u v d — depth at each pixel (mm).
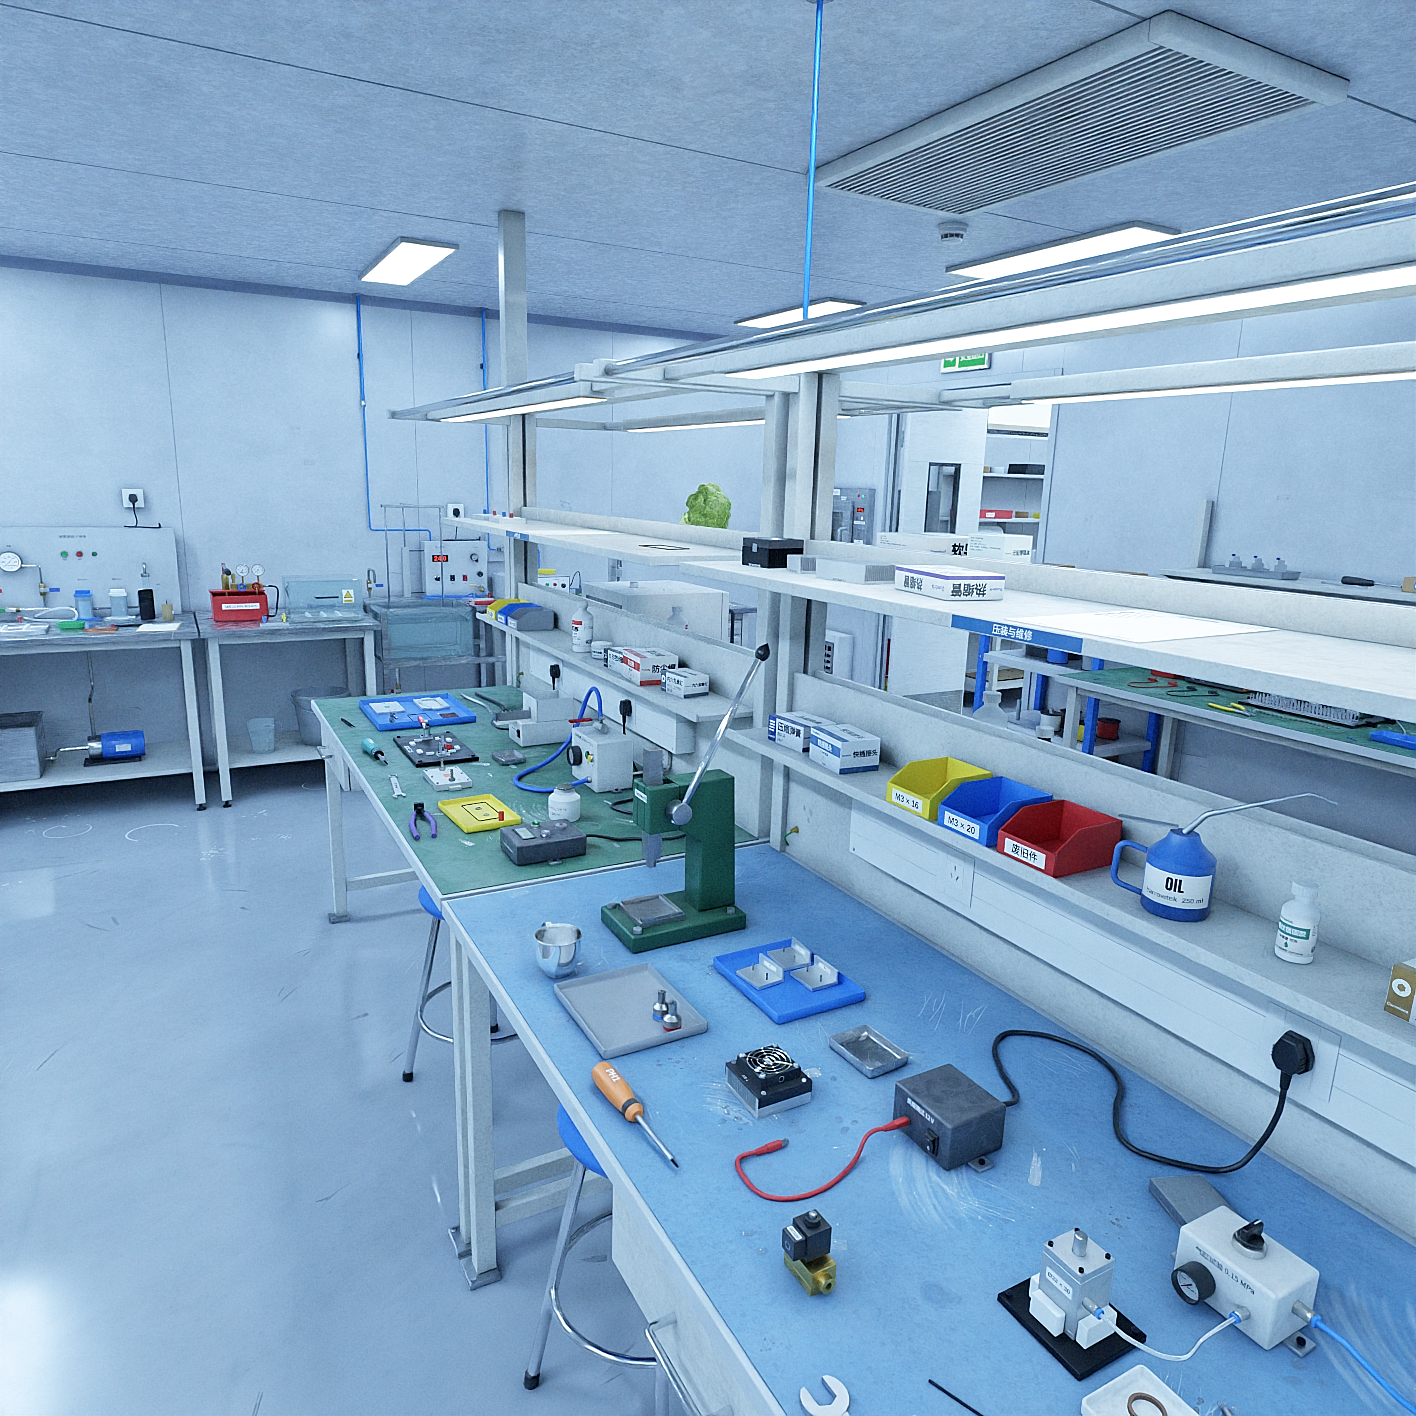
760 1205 1065
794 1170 1120
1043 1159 1151
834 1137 1179
